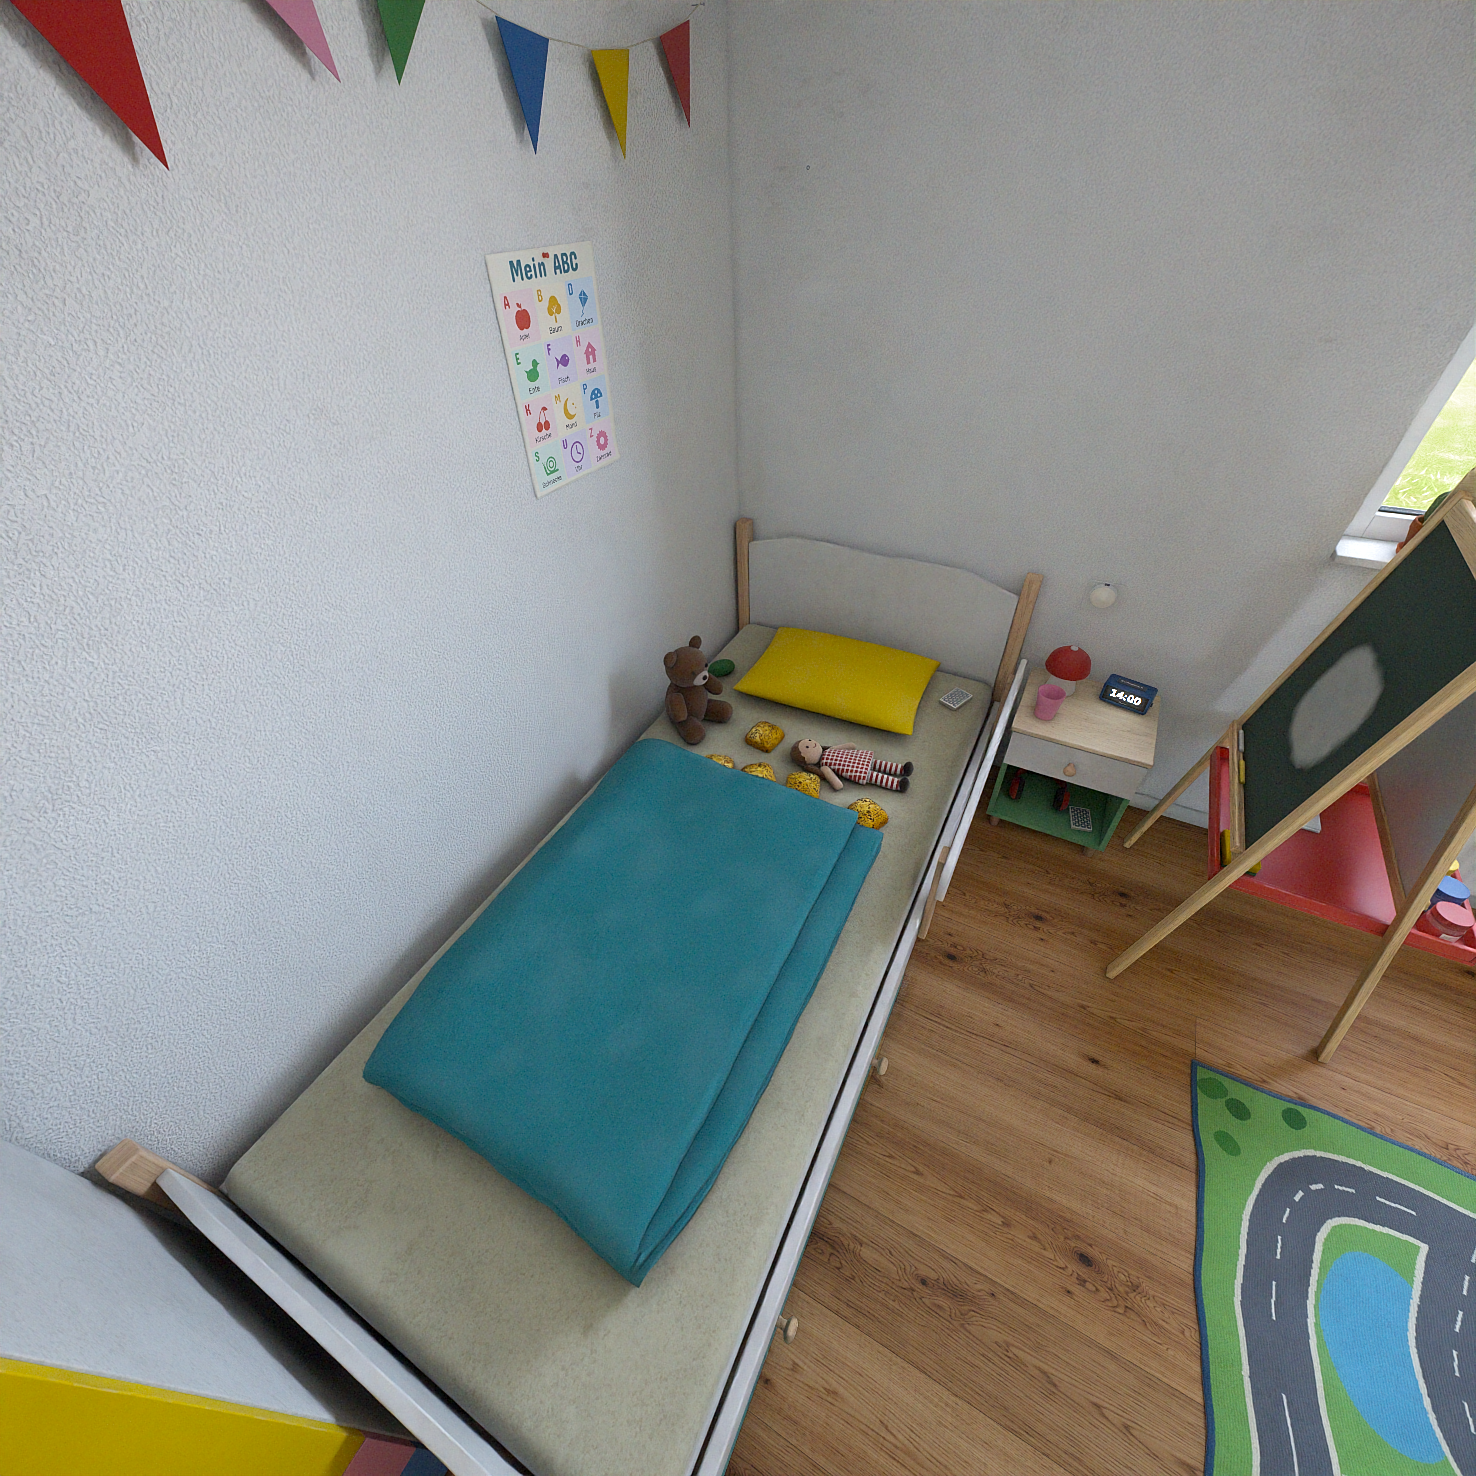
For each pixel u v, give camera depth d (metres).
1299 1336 1.257
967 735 1.942
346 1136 1.198
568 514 1.538
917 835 1.665
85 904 0.927
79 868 0.909
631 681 1.985
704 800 1.597
